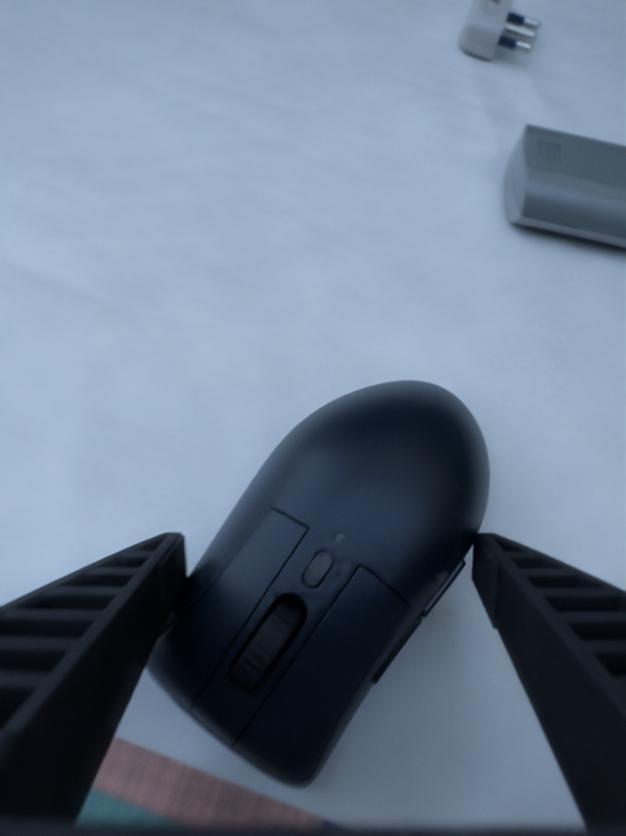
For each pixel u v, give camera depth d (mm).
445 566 146
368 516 142
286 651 136
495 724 162
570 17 346
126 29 293
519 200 242
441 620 174
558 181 237
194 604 145
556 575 129
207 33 299
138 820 144
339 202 251
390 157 269
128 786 147
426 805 151
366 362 214
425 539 142
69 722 90
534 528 191
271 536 144
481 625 174
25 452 184
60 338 205
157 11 303
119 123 260
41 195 235
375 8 327
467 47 310
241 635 138
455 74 305
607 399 218
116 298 215
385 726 159
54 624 109
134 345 207
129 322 211
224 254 231
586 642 99
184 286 221
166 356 206
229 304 220
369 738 157
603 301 241
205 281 223
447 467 151
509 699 166
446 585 150
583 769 92
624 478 203
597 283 246
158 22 299
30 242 223
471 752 158
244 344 212
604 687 86
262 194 249
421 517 143
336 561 139
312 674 135
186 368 205
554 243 254
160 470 186
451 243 247
